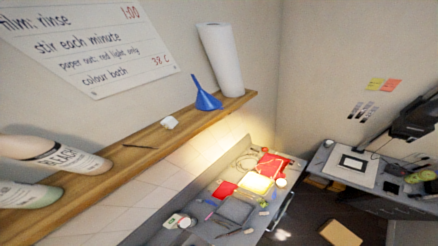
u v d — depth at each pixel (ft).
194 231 2.476
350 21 1.984
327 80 2.840
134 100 1.233
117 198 1.567
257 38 2.039
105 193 1.010
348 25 2.028
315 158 3.972
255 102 2.954
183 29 1.252
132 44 1.037
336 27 2.096
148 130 1.387
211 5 1.332
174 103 1.541
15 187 0.773
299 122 4.299
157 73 1.259
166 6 1.085
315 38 2.313
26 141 0.724
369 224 5.186
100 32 0.894
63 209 0.893
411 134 2.195
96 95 1.025
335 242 4.432
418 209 3.201
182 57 1.365
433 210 3.082
